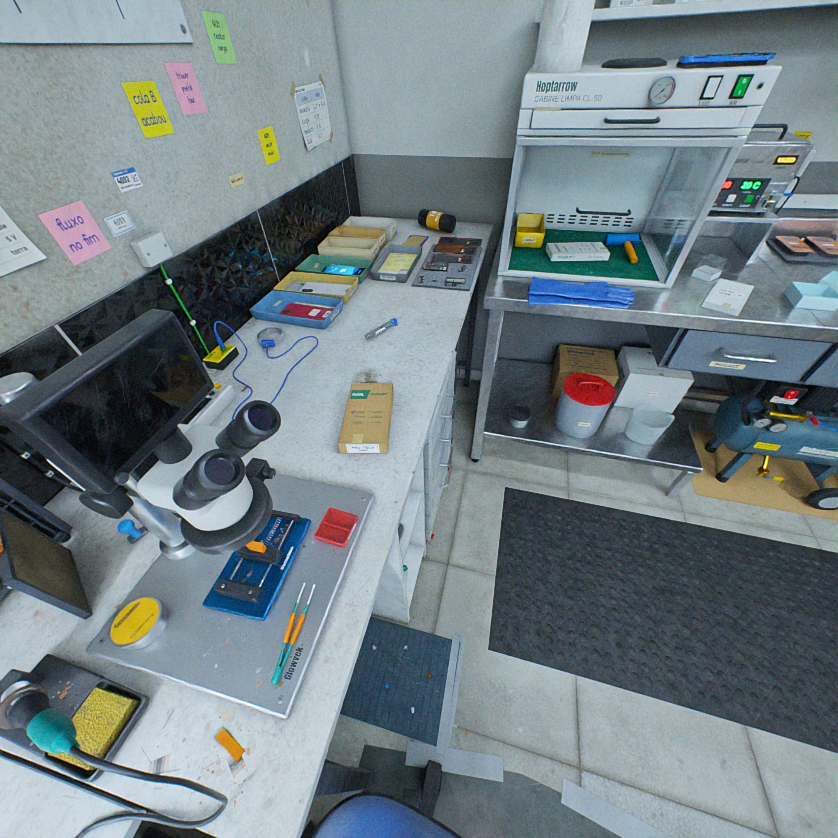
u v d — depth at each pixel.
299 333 0.983
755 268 1.176
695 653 1.173
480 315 1.848
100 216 0.647
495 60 1.204
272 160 1.043
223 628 0.476
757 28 1.041
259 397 0.806
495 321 1.179
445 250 1.328
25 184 0.548
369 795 0.678
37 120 0.551
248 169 0.962
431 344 0.934
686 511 1.521
